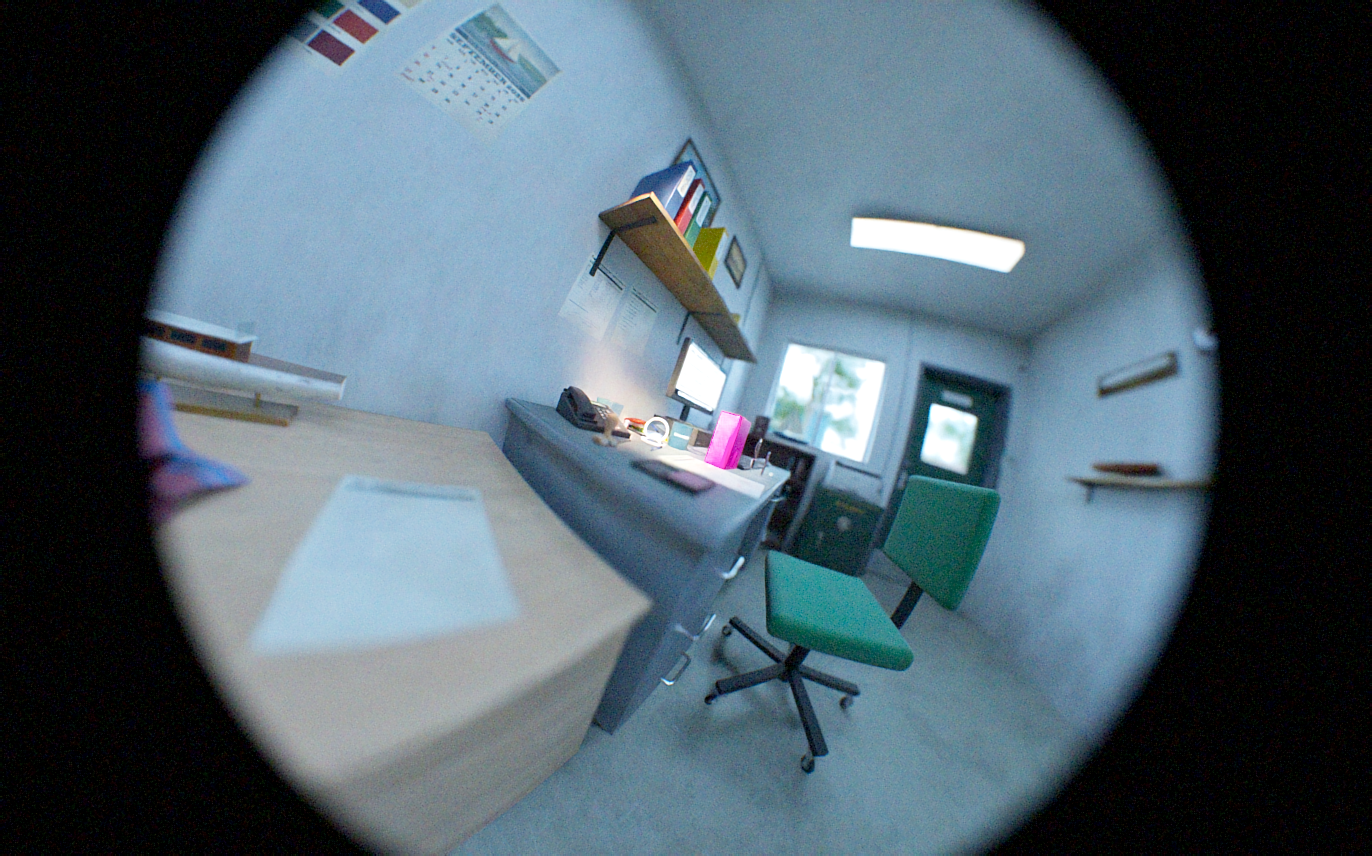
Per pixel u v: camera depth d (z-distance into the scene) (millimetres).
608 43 406
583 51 377
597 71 450
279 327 164
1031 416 1045
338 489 159
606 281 862
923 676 561
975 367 1437
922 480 643
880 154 787
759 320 2457
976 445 1440
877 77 443
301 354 213
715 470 703
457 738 70
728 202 1377
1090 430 500
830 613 499
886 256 1445
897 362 1853
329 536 110
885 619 477
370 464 236
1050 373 873
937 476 1601
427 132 252
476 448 500
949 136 493
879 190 995
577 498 444
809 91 642
